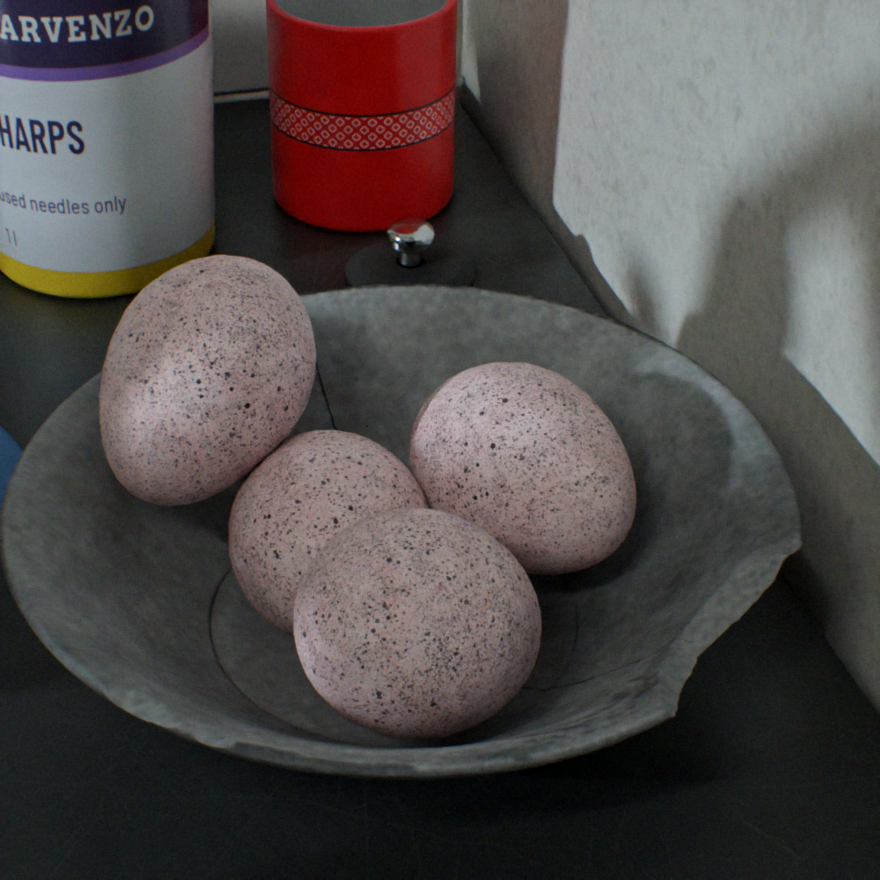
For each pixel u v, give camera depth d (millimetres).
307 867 440
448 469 472
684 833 451
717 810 458
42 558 444
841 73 480
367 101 687
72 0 595
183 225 675
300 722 458
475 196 755
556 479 459
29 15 598
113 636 433
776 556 451
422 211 728
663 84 611
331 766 377
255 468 480
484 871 439
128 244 662
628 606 480
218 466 467
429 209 731
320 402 541
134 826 450
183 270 477
